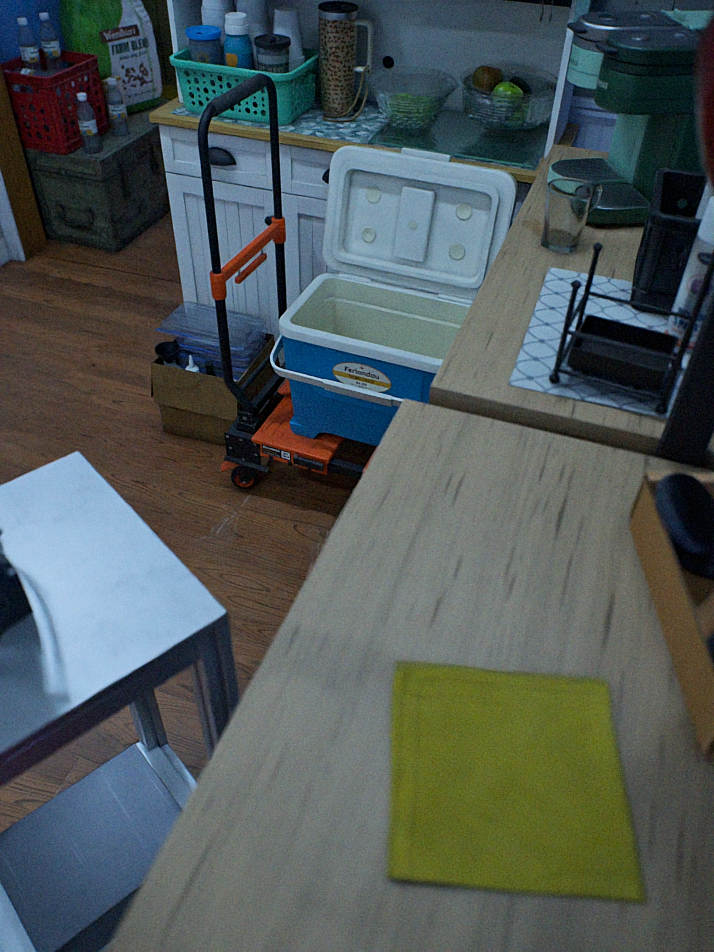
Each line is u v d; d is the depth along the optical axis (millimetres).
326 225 1987
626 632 779
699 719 691
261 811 638
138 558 908
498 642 766
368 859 612
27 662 802
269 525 2119
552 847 621
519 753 679
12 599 818
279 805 642
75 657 808
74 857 1233
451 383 1081
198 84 2038
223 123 2051
